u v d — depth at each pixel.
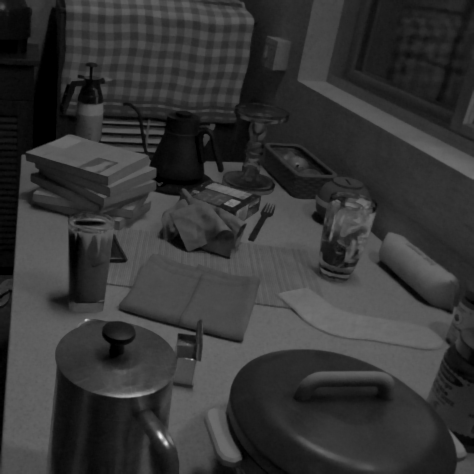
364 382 0.606
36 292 0.989
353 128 1.429
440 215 1.119
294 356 0.681
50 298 0.976
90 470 0.530
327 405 0.604
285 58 1.803
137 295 0.977
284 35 1.836
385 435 0.574
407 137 1.257
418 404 0.623
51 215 1.265
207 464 0.686
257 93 2.045
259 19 2.044
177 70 1.991
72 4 1.887
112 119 2.055
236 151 2.241
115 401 0.499
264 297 1.019
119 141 2.081
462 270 1.059
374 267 1.154
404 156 1.231
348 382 0.604
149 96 2.016
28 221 1.231
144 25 1.916
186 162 1.413
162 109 2.041
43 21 2.419
